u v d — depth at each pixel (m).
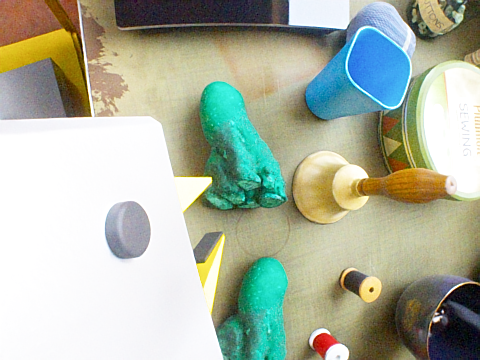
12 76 0.743
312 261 0.304
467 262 0.355
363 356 0.321
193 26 0.265
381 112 0.314
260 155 0.242
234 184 0.248
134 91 0.266
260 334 0.241
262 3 0.252
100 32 0.258
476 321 0.280
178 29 0.267
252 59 0.289
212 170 0.253
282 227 0.296
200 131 0.279
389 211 0.324
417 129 0.256
